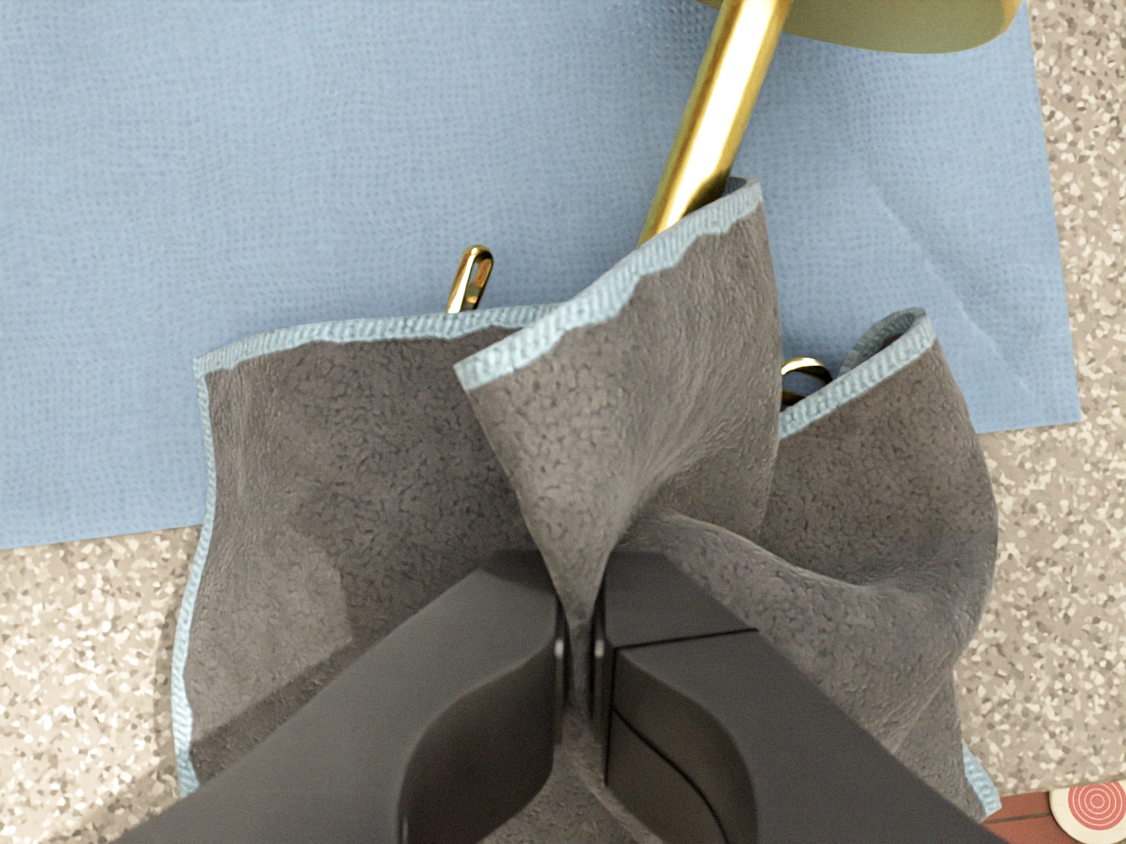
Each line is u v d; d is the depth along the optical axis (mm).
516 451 106
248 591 149
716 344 128
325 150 168
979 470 146
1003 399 170
